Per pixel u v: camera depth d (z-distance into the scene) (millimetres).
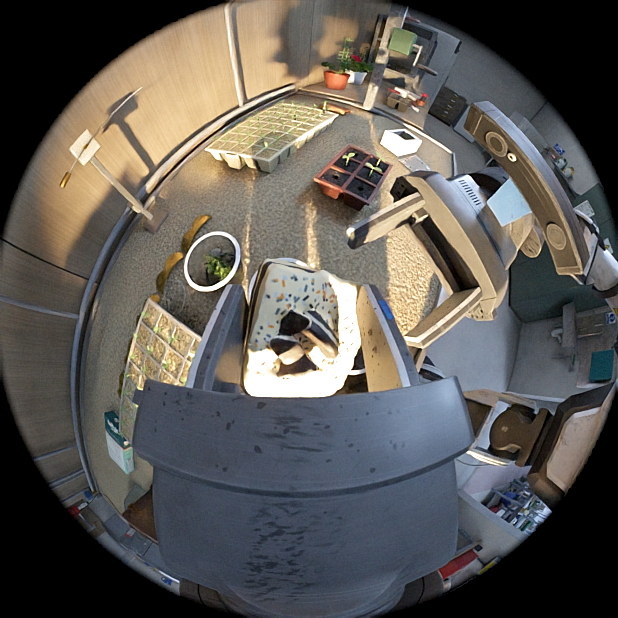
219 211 345
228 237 256
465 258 95
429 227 120
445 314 98
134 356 225
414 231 134
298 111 367
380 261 343
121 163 191
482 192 85
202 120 316
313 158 382
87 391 245
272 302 80
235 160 331
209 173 364
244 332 94
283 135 335
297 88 482
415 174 97
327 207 356
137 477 216
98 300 294
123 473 206
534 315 954
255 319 82
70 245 157
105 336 284
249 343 85
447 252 116
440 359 1108
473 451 226
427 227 121
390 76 789
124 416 216
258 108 419
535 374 771
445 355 1114
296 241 341
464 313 93
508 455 147
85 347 262
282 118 353
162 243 329
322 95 461
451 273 117
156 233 332
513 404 227
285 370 91
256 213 347
